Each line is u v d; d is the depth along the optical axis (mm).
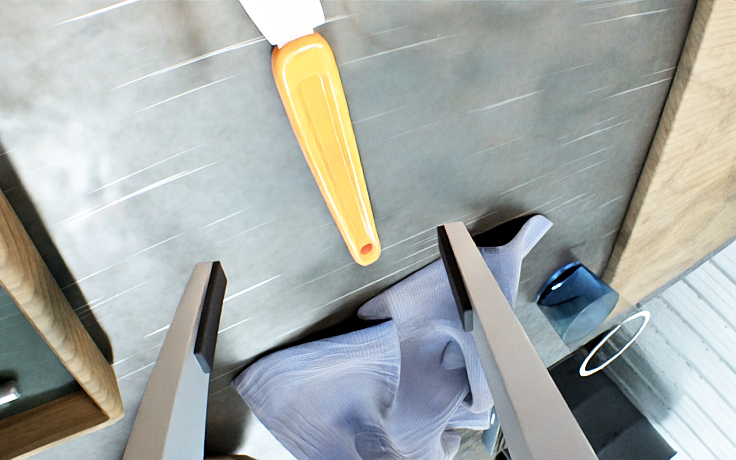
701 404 2849
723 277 2354
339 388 301
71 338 138
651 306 2920
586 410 2917
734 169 432
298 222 202
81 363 143
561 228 336
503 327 102
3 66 99
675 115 304
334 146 179
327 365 263
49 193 126
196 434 91
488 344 98
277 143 172
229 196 173
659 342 2978
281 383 261
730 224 542
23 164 116
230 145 160
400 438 303
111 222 147
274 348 244
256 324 225
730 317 2429
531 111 241
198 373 100
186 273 182
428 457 318
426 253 268
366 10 158
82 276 151
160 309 184
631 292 477
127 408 204
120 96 125
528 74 223
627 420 2880
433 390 318
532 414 83
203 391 100
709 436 2884
